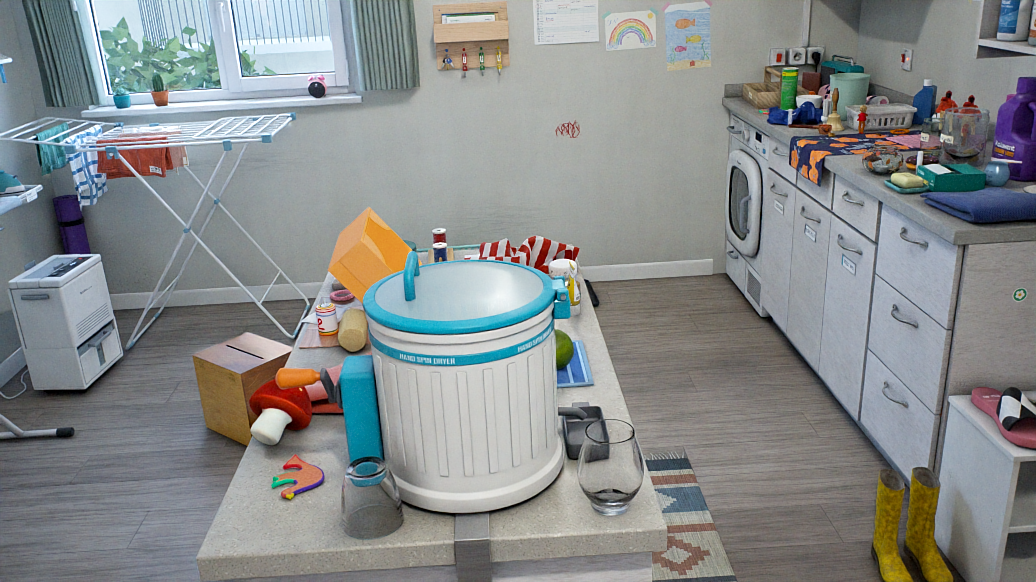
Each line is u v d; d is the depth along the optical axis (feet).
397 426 3.904
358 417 4.085
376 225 6.257
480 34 13.500
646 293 14.615
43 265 12.098
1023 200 7.468
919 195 8.381
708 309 13.850
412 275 3.815
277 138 14.218
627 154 14.541
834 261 10.161
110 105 14.239
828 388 11.198
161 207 14.538
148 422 11.258
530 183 14.646
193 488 9.776
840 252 9.970
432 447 3.843
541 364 3.892
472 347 3.657
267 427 4.495
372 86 13.778
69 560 8.678
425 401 3.768
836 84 11.843
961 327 7.650
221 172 14.375
